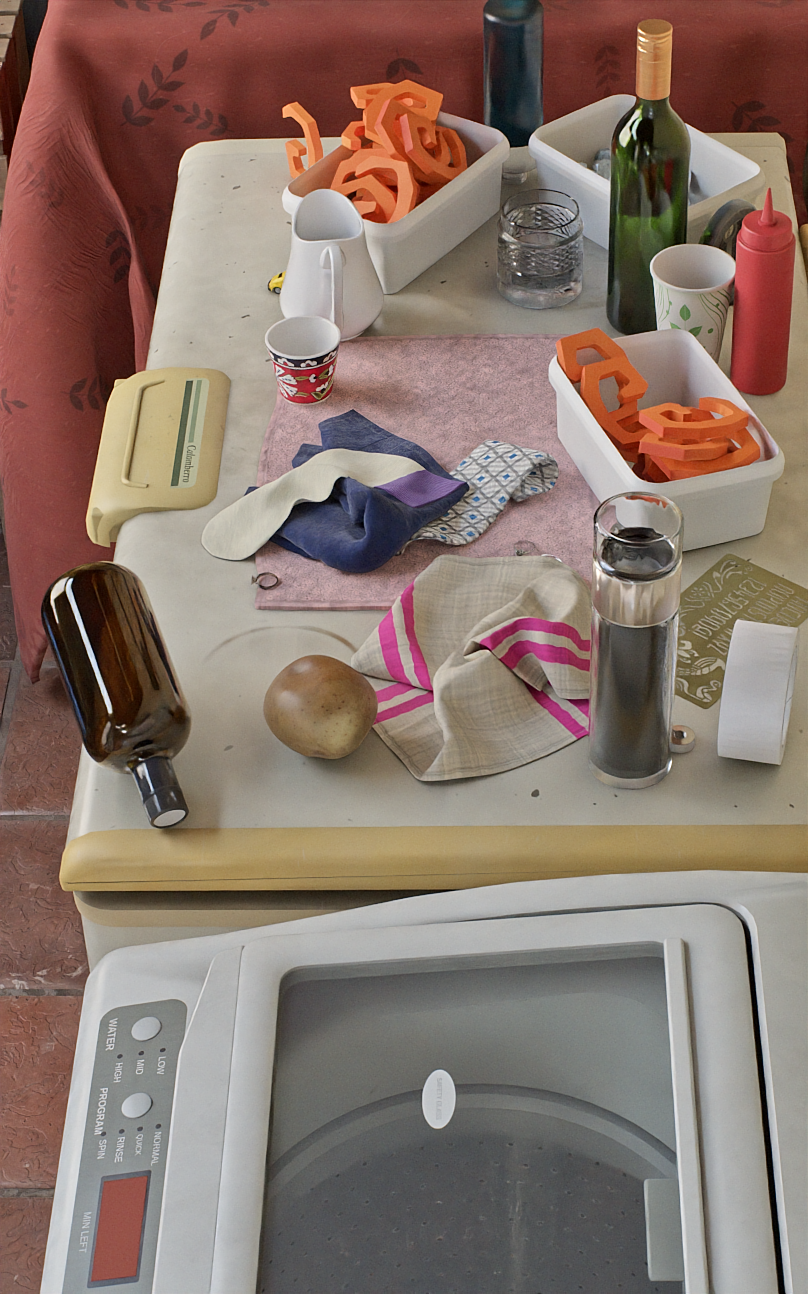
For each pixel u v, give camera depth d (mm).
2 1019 3135
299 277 2531
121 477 2412
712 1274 1646
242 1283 1686
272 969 1889
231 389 2522
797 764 2111
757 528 2326
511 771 2113
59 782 3441
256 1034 1844
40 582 3355
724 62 2977
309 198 2557
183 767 2129
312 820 2078
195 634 2252
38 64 3001
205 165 2841
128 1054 1893
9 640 3658
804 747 2125
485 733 2134
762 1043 1789
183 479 2406
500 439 2440
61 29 2983
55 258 3104
